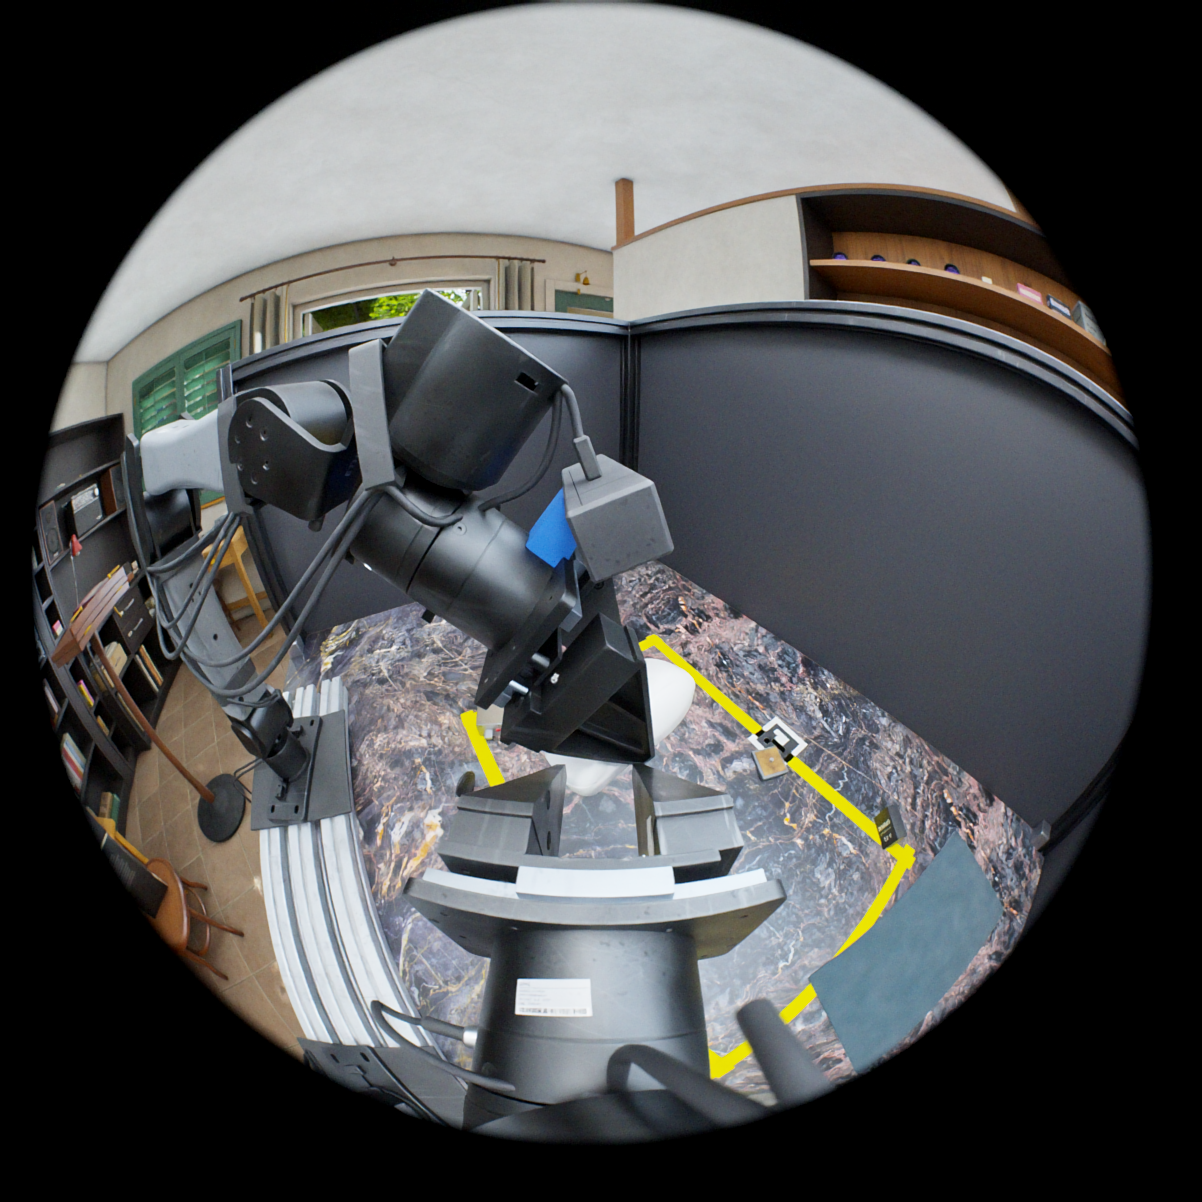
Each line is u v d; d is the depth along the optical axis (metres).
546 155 0.845
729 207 0.779
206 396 1.053
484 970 0.181
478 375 0.103
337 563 0.117
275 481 0.109
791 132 0.386
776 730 0.464
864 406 0.385
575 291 2.293
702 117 0.469
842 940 0.159
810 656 0.596
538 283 2.127
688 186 1.096
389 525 0.130
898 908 0.156
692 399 0.696
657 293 1.295
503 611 0.150
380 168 0.607
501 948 0.053
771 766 0.400
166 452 0.089
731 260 0.920
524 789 0.109
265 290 0.973
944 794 0.268
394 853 0.290
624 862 0.069
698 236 0.971
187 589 0.163
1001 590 0.241
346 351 0.473
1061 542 0.130
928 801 0.273
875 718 0.443
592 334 0.733
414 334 0.099
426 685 0.556
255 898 0.377
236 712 0.214
